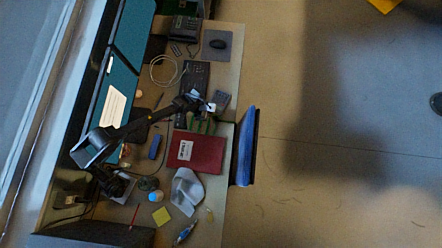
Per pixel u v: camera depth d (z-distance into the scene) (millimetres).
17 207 843
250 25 2319
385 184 1883
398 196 1857
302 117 2048
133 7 1099
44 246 788
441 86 2114
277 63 2198
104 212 1154
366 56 2208
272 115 2057
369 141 1982
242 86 2137
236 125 1569
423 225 1796
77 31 1049
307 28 2302
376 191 1869
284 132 2013
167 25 1454
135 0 1111
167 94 1325
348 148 1968
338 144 1978
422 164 1924
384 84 2126
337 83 2134
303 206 1844
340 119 2039
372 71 2164
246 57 2220
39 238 795
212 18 2193
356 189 1875
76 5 1049
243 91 2123
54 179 924
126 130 781
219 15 2357
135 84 1199
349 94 2103
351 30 2290
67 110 944
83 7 1085
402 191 1867
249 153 1071
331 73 2163
